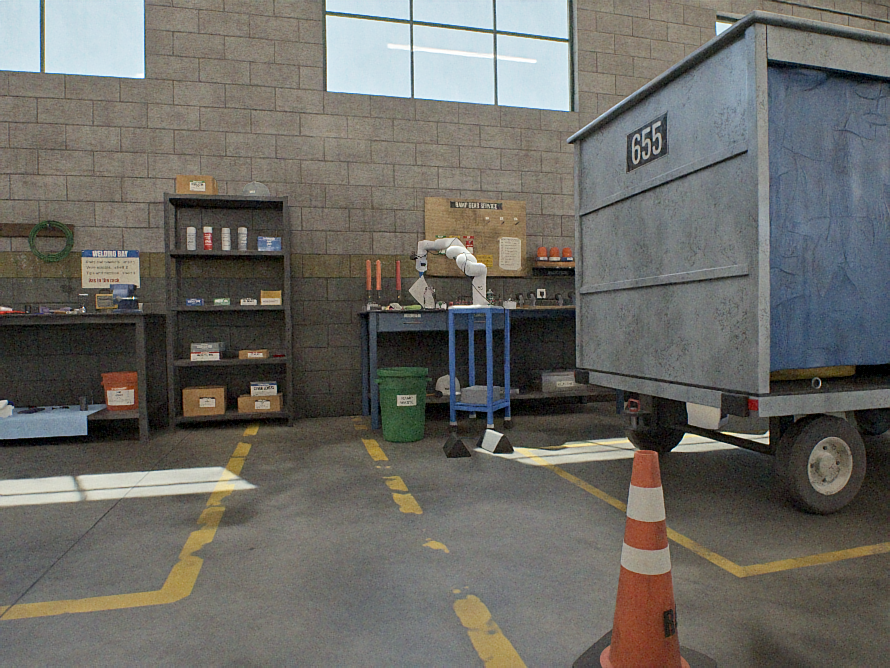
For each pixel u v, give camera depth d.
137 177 4.487
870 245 2.182
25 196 4.291
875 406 2.142
